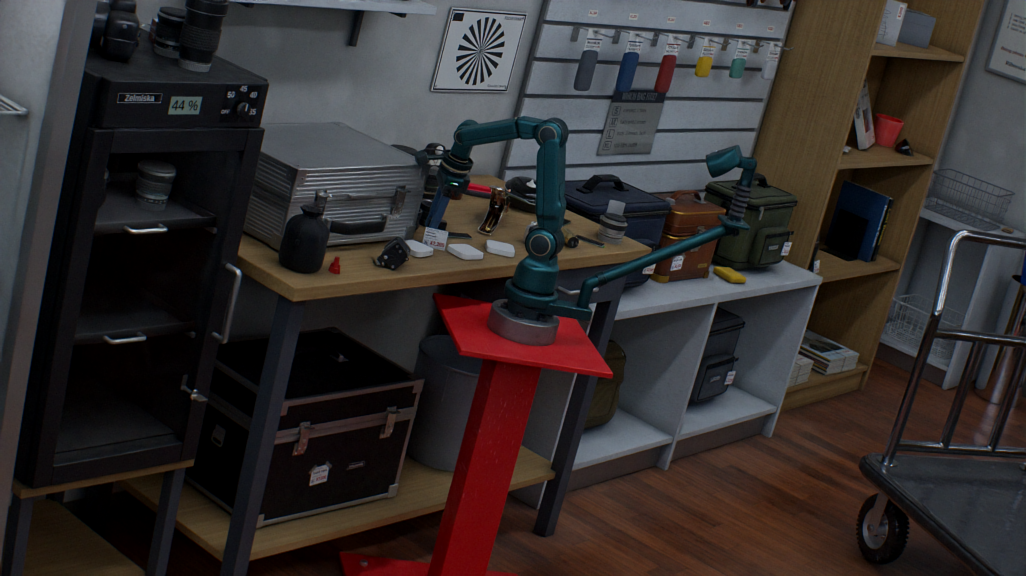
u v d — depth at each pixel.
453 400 3.964
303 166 3.285
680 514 4.584
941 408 6.123
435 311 4.413
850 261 5.818
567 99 4.517
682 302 4.593
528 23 4.313
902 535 4.477
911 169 5.955
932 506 4.297
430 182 3.973
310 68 3.745
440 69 4.091
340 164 3.385
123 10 2.883
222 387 3.493
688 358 4.809
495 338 3.460
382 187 3.486
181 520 3.403
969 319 6.300
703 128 5.124
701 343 4.782
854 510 4.930
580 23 4.462
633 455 4.756
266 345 3.677
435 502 3.832
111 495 3.679
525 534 4.208
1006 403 4.638
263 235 3.321
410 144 4.107
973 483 4.544
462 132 3.484
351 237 3.458
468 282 3.788
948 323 6.403
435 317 4.421
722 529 4.554
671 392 4.846
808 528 4.710
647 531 4.418
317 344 3.662
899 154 5.794
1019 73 6.514
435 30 4.037
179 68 2.952
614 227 4.017
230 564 3.303
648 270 4.509
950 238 4.510
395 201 3.533
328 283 3.199
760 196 5.029
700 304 4.677
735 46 5.110
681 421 4.839
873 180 6.045
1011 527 4.283
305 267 3.208
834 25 5.281
